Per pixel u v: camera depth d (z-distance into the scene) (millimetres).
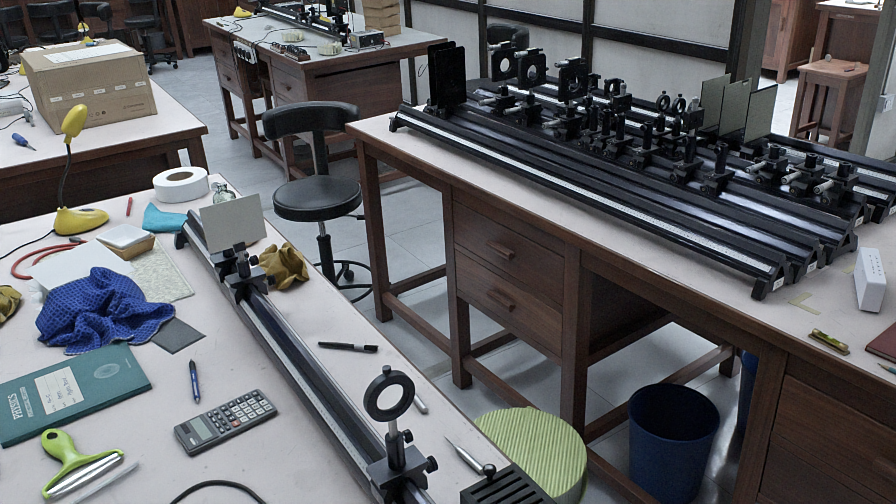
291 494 1058
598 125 2279
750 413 1516
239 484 1073
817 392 1365
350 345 1373
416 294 3238
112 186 3246
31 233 1933
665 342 2819
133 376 1316
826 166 1854
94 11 5915
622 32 3664
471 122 2402
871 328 1356
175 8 8090
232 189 2144
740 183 1909
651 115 2411
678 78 3475
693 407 2148
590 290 1902
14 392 1291
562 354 2018
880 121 4078
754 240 1592
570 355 1988
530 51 2273
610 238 1739
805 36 5967
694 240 1587
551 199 1963
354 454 1045
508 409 1972
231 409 1220
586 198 1836
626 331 2121
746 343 1475
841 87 3991
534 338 2114
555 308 1981
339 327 1449
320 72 3711
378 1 4015
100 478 1106
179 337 1442
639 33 3570
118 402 1270
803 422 1413
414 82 5718
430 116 2398
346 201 2803
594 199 1815
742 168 1917
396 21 4141
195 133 2728
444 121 2339
